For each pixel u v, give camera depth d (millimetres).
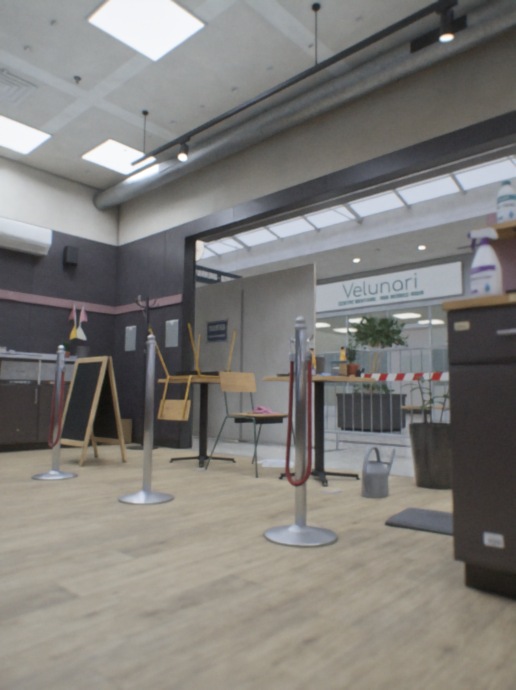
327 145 4612
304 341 2252
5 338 5719
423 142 3978
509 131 3547
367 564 1833
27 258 5958
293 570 1763
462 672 1119
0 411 5116
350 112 4469
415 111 4046
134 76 4324
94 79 4370
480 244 1700
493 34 3391
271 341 6468
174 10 3555
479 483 1559
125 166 5998
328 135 4613
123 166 5999
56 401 3725
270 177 5060
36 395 5353
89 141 5445
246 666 1136
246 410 6667
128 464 4381
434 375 5020
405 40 3855
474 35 3424
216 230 5654
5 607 1436
